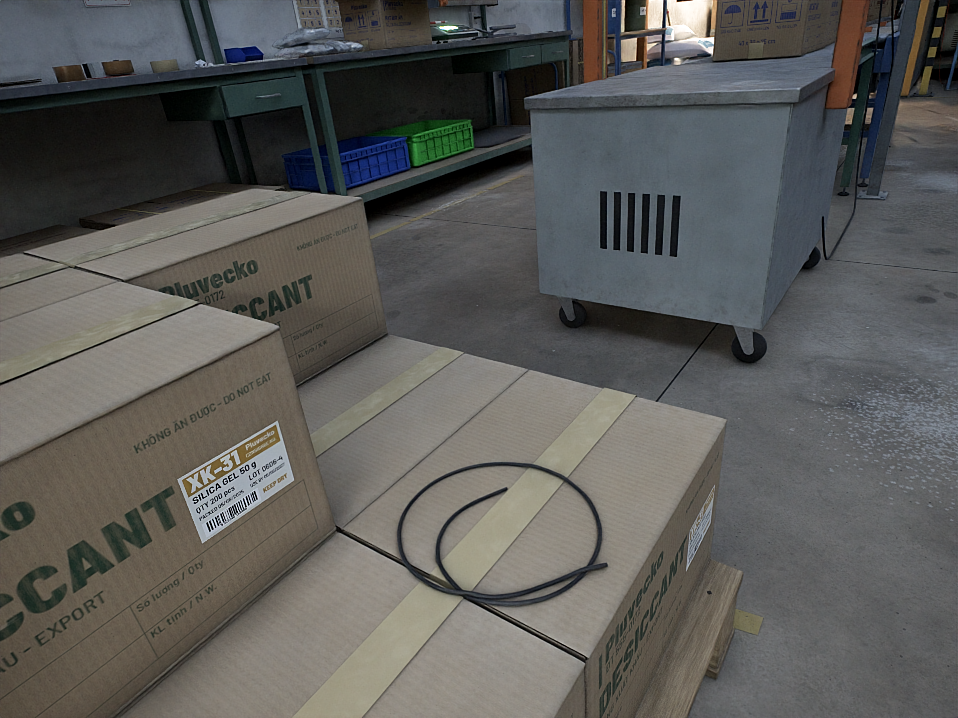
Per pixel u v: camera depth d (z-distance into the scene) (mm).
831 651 896
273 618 563
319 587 591
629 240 1635
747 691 854
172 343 527
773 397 1497
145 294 650
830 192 2065
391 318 2152
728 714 828
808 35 2060
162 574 498
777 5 2017
